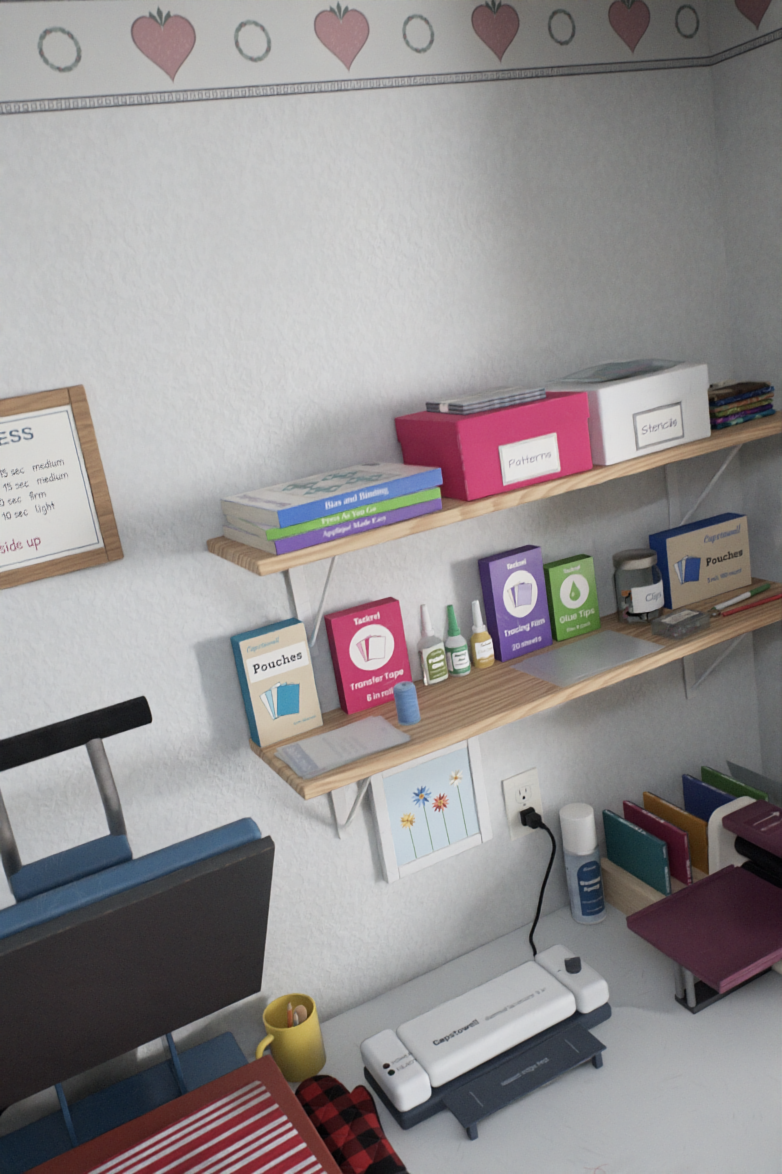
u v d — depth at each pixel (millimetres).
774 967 1535
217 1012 1516
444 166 1466
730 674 1894
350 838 1573
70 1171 1224
